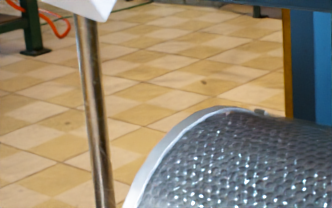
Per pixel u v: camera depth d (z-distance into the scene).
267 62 2.857
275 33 3.227
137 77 2.812
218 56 2.980
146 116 2.425
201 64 2.900
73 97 2.656
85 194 1.938
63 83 2.814
